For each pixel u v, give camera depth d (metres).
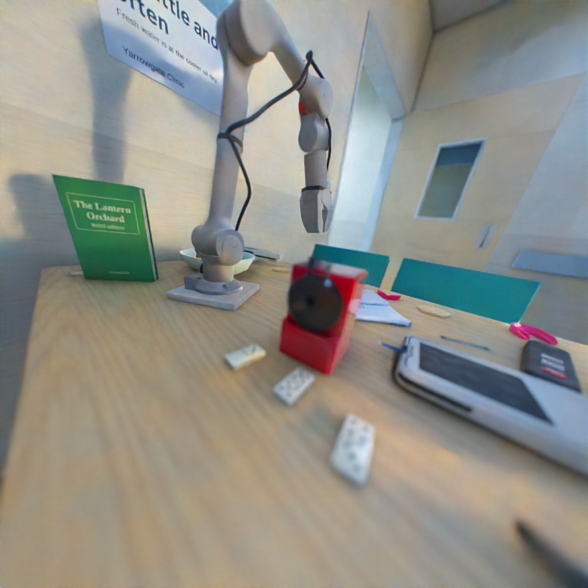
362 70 2.063
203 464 0.133
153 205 0.609
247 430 0.158
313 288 0.199
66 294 0.348
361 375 0.236
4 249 0.434
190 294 0.377
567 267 1.444
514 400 0.192
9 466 0.121
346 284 0.193
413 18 1.362
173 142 0.595
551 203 1.456
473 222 1.623
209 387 0.194
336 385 0.216
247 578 0.093
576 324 1.500
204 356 0.236
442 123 1.618
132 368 0.205
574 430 0.166
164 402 0.173
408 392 0.219
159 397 0.177
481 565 0.105
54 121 0.428
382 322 0.388
